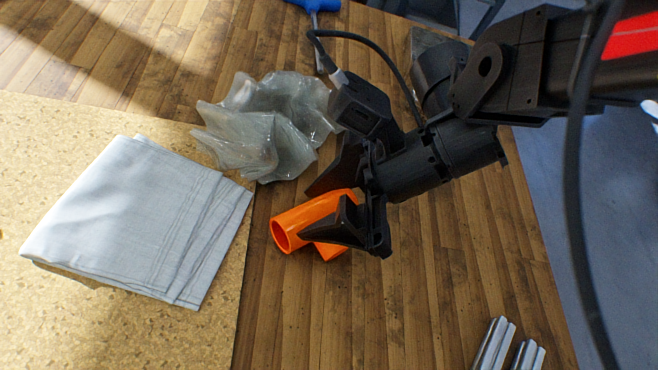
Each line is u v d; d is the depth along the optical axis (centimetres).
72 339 29.4
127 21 49.8
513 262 47.6
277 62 54.3
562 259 168.7
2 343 28.0
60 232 32.1
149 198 36.5
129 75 45.2
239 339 33.4
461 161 30.2
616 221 194.7
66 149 37.5
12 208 33.1
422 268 43.0
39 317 29.5
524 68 22.5
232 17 56.7
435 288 42.2
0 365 27.3
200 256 35.3
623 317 161.2
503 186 54.7
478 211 50.5
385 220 31.3
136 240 34.0
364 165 33.8
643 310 166.9
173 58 48.7
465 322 41.0
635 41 17.1
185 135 42.6
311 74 55.1
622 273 175.4
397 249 43.4
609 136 238.3
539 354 39.3
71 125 39.0
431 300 41.2
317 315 36.6
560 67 20.6
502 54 23.4
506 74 23.9
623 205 203.9
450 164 30.5
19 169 35.1
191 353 31.3
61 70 42.7
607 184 209.8
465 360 38.7
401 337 37.9
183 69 48.2
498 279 45.5
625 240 188.8
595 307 12.3
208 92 47.4
